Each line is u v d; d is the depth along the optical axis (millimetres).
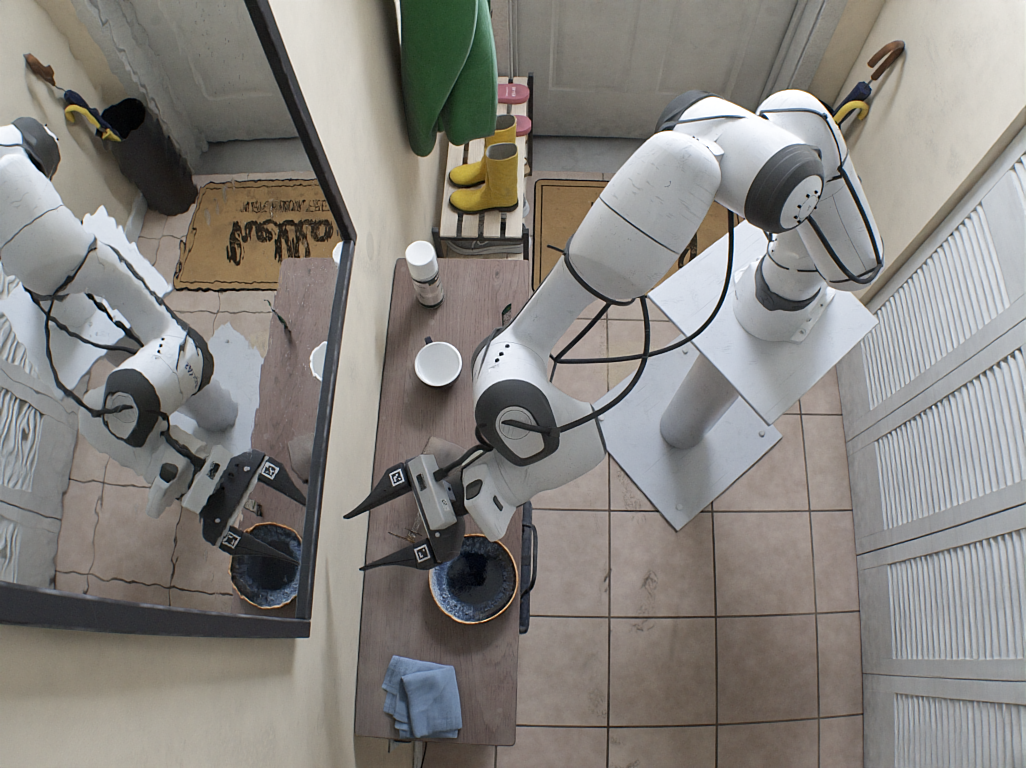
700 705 1788
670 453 2043
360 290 1126
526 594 1465
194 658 540
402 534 1193
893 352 1766
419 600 1151
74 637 373
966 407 1400
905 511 1659
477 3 1101
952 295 1469
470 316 1345
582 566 1939
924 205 1525
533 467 841
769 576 1915
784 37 1943
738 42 1998
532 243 2327
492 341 903
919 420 1612
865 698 1742
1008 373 1252
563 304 863
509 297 1359
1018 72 1111
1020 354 1210
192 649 537
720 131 733
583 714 1787
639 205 700
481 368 860
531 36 2027
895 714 1568
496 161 1606
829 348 1285
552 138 2482
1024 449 1190
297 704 803
